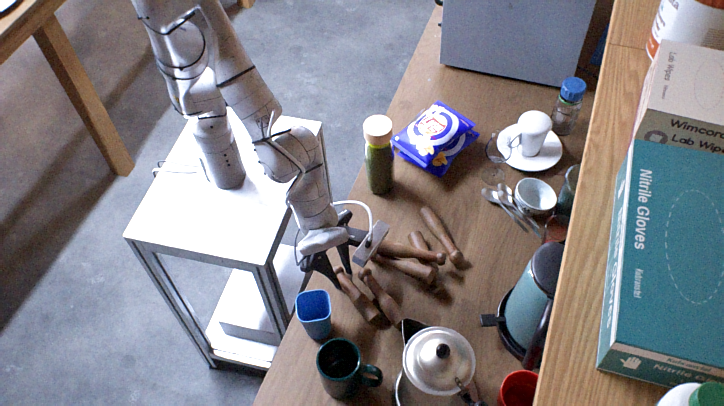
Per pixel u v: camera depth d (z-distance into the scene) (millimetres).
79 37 3249
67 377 2152
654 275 566
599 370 583
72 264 2424
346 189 2577
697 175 630
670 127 677
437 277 1262
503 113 1552
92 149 2777
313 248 1101
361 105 2860
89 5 3409
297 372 1181
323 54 3081
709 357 519
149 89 2991
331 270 1220
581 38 1444
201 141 1417
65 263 2428
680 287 557
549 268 1033
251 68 980
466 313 1237
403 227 1365
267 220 1495
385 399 1143
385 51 3073
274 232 1474
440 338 997
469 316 1232
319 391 1158
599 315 615
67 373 2161
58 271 2408
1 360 2201
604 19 1745
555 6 1403
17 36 1940
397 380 1132
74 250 2462
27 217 2570
